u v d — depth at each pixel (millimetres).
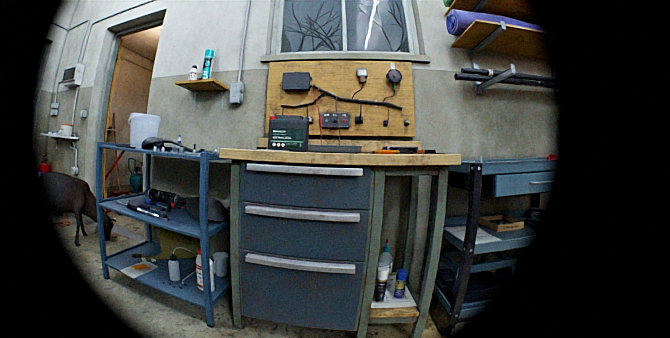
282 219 851
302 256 818
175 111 1532
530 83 1004
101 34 1867
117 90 3089
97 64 1810
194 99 1510
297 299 795
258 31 1486
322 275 794
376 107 1249
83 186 1367
